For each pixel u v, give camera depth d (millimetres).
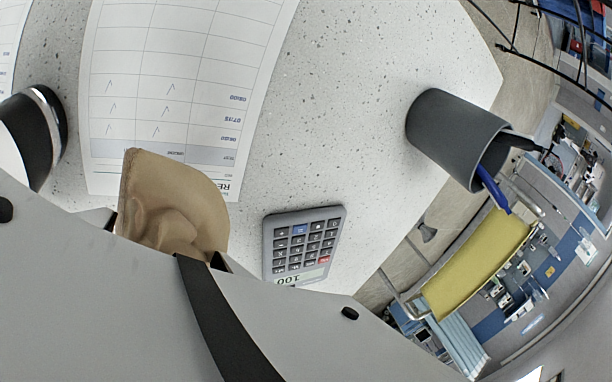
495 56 1115
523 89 1520
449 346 2459
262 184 211
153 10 85
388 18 146
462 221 2793
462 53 192
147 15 85
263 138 182
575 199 1742
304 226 248
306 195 241
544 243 2146
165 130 141
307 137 197
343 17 137
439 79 206
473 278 589
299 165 213
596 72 771
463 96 237
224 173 186
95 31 71
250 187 207
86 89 91
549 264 2005
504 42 1047
